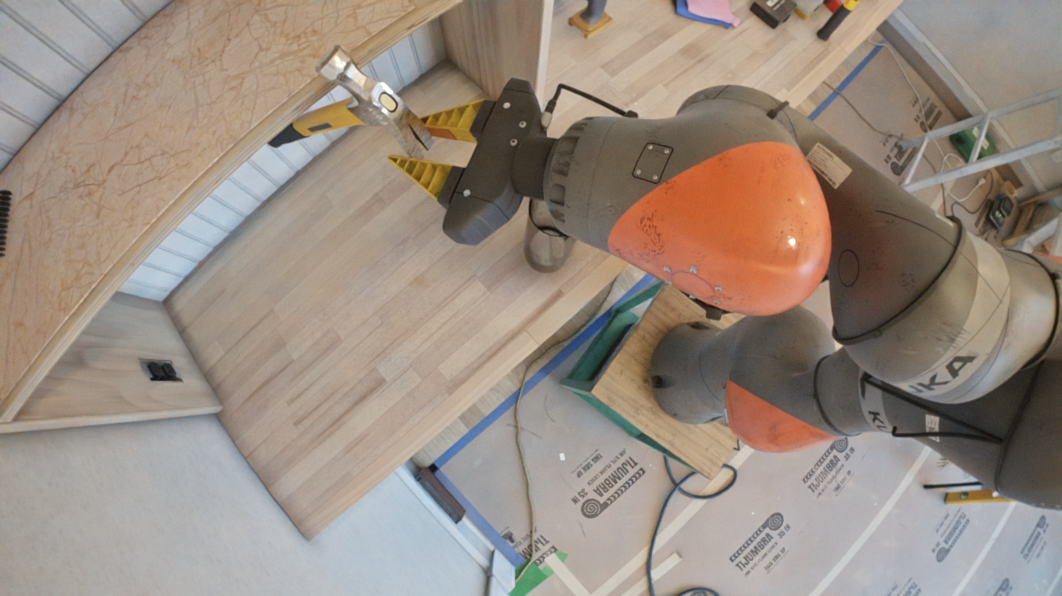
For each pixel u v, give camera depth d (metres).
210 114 0.398
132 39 0.418
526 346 0.868
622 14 1.006
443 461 1.696
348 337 0.864
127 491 0.494
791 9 0.993
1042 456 0.234
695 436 0.994
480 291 0.884
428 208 0.910
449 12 0.785
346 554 0.873
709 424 0.999
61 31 0.347
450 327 0.871
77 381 0.501
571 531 1.657
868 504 1.674
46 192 0.383
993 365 0.224
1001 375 0.229
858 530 1.653
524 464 1.692
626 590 1.615
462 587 1.200
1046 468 0.230
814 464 1.707
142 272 0.756
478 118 0.388
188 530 0.549
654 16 1.008
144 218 0.378
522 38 0.662
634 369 1.018
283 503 0.804
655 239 0.286
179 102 0.401
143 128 0.396
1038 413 0.245
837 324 0.320
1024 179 1.863
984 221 1.932
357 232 0.900
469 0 0.692
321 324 0.867
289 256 0.889
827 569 1.623
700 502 1.680
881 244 0.265
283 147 0.828
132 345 0.678
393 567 0.990
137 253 0.377
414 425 0.838
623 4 1.013
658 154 0.277
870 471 1.700
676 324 1.037
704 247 0.264
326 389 0.846
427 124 0.410
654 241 0.287
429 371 0.856
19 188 0.383
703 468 0.981
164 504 0.542
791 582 1.616
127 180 0.385
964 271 0.223
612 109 0.351
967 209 1.940
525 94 0.370
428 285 0.884
